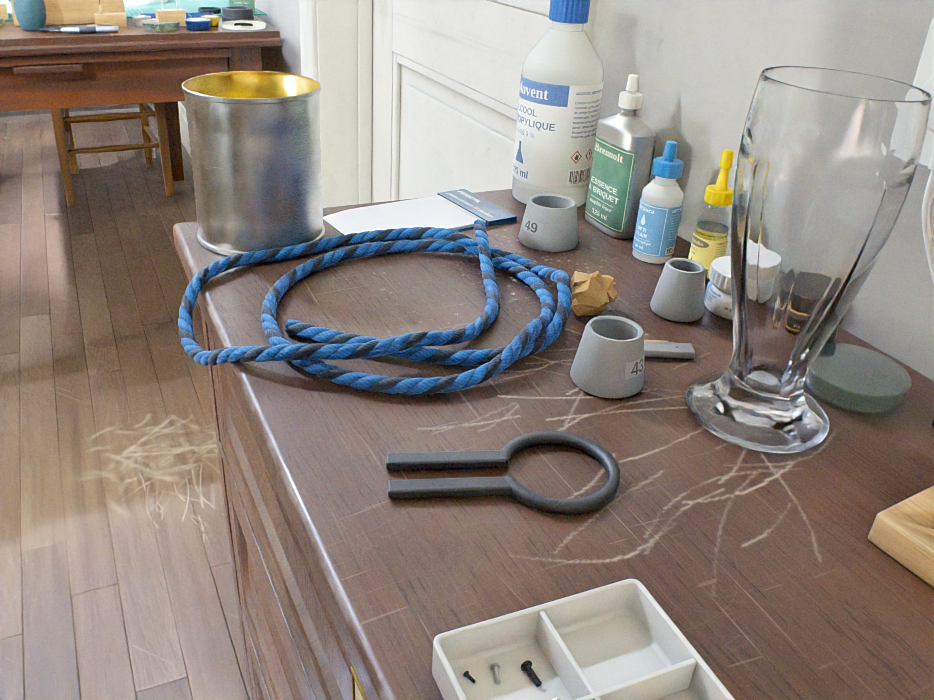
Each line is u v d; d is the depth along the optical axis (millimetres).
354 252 596
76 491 1475
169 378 1832
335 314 523
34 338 1956
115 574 1303
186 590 1284
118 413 1701
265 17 1866
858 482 396
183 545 1372
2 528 1377
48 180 2988
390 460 382
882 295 521
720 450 414
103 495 1470
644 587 302
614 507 370
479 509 364
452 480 371
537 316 536
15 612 1219
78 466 1538
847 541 357
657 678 269
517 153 722
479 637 285
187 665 1158
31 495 1456
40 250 2420
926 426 444
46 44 1408
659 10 665
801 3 536
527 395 450
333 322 513
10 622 1201
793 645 304
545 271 571
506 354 459
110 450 1588
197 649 1184
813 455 414
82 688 1111
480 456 389
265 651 741
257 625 767
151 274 2311
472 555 338
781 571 339
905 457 417
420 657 291
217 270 557
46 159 3214
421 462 383
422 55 1367
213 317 513
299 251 595
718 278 544
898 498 386
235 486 676
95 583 1283
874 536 354
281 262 590
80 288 2208
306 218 602
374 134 1644
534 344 484
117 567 1317
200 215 597
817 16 527
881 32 487
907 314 506
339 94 1595
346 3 1517
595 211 686
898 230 502
